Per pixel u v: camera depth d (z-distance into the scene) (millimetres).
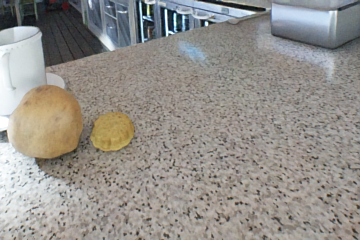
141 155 262
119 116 310
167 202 209
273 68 412
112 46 3089
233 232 182
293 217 187
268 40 533
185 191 217
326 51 452
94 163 258
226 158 246
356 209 188
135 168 246
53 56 3219
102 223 198
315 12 470
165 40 604
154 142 278
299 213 190
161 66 466
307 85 354
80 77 457
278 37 544
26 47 344
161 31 1797
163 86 394
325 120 283
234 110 317
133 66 479
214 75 411
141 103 355
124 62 502
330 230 176
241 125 289
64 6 6472
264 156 244
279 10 535
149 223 194
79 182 238
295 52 462
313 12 473
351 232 174
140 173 240
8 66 303
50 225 201
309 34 485
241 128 285
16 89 339
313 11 473
